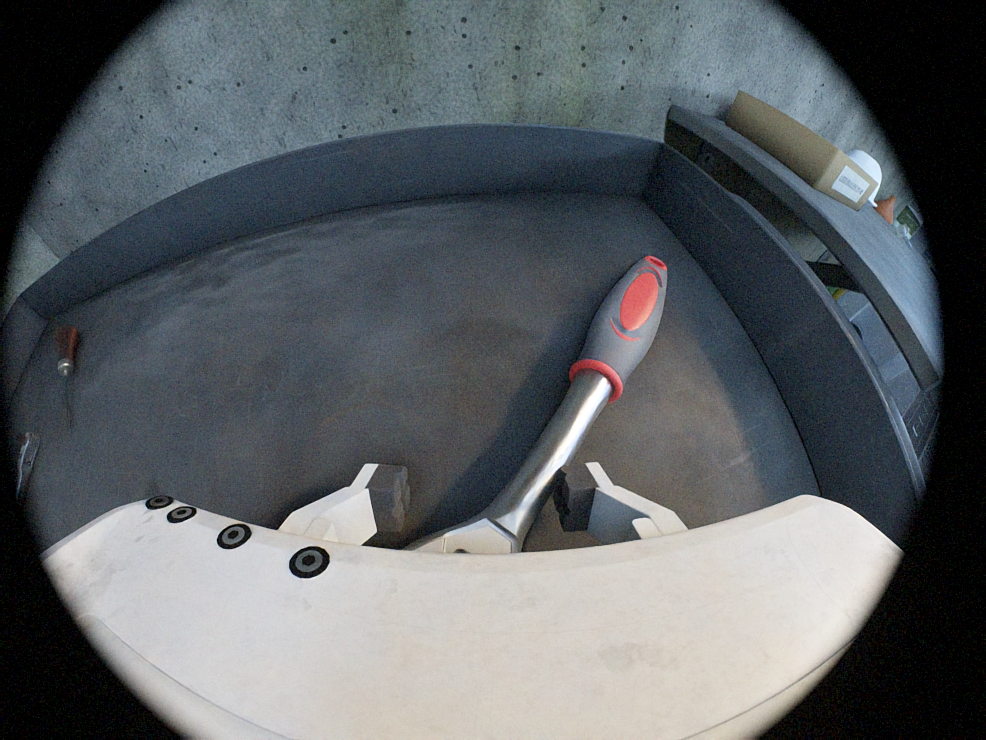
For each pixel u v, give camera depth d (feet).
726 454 0.383
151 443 0.375
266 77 0.560
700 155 0.953
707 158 0.951
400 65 0.644
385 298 0.542
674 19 0.492
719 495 0.351
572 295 0.550
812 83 0.512
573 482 0.280
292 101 0.654
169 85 0.436
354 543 0.259
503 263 0.592
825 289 0.427
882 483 0.198
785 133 0.525
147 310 0.550
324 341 0.492
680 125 0.782
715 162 0.991
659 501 0.355
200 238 0.635
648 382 0.454
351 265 0.592
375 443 0.403
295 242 0.646
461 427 0.417
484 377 0.458
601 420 0.422
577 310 0.530
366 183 0.655
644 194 0.763
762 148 0.639
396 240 0.634
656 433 0.408
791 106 0.651
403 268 0.584
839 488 0.283
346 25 0.502
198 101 0.528
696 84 0.689
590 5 0.501
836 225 0.380
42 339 0.514
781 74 0.541
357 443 0.402
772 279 0.424
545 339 0.496
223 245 0.667
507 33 0.591
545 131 0.600
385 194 0.694
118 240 0.514
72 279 0.513
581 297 0.548
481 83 0.731
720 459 0.380
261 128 0.692
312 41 0.515
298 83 0.611
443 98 0.761
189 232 0.606
